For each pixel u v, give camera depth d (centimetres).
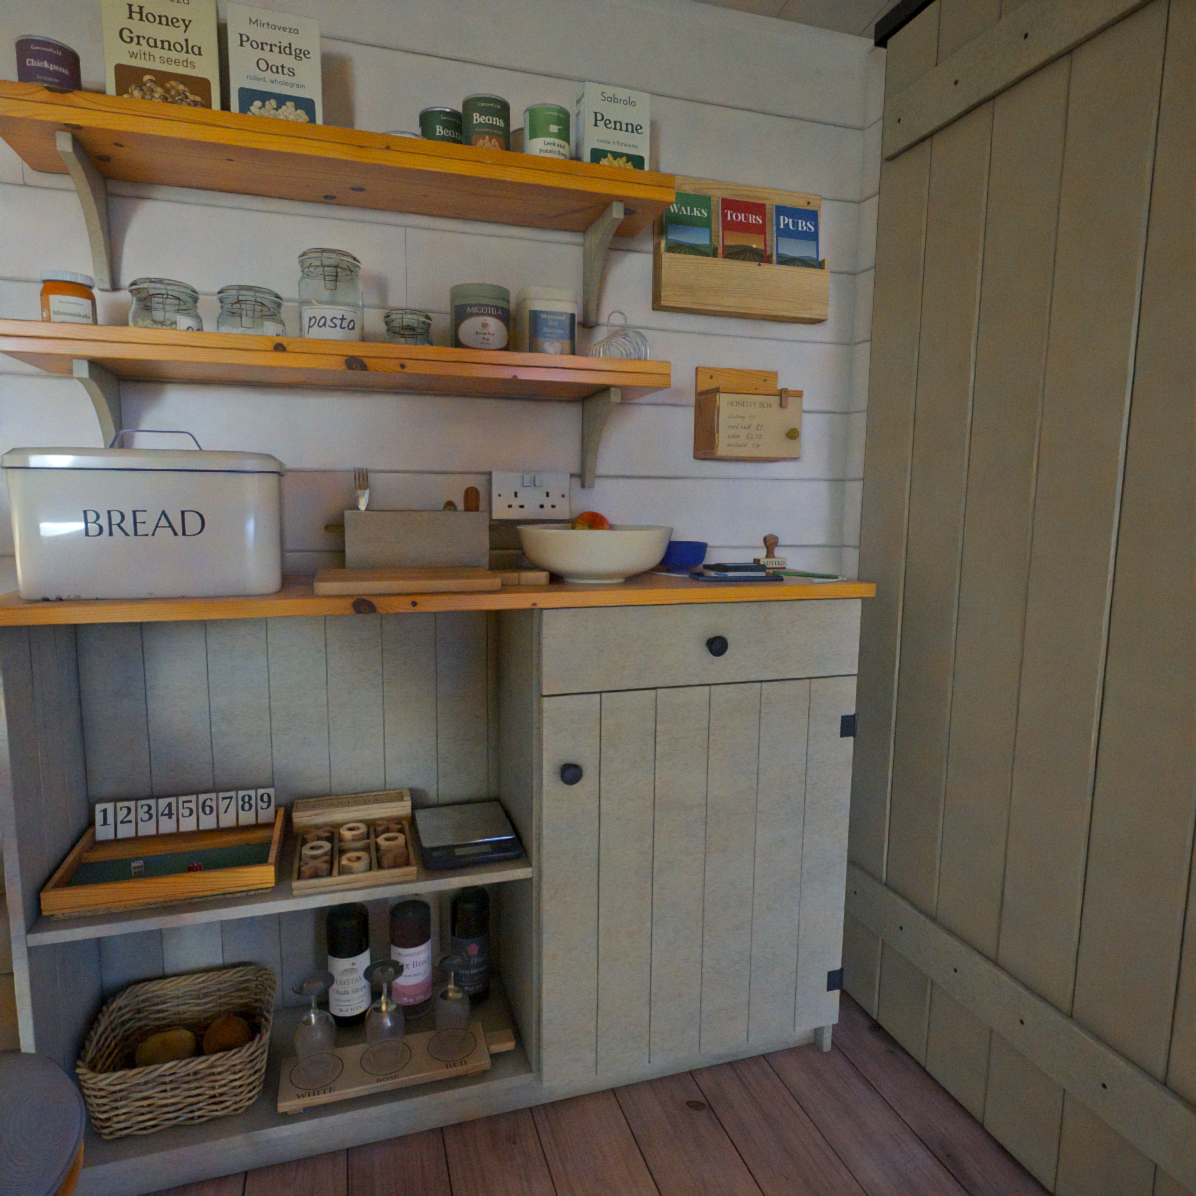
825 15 152.5
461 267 141.2
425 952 144.5
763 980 140.9
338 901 118.4
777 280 154.3
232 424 133.4
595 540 122.7
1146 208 100.7
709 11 148.7
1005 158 121.3
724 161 153.3
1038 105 115.4
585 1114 134.4
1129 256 102.8
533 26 139.7
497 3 137.4
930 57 135.8
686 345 155.8
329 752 145.2
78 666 130.1
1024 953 122.2
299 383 133.9
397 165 117.6
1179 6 95.8
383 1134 128.4
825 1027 149.0
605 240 137.8
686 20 147.6
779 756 136.0
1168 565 99.2
